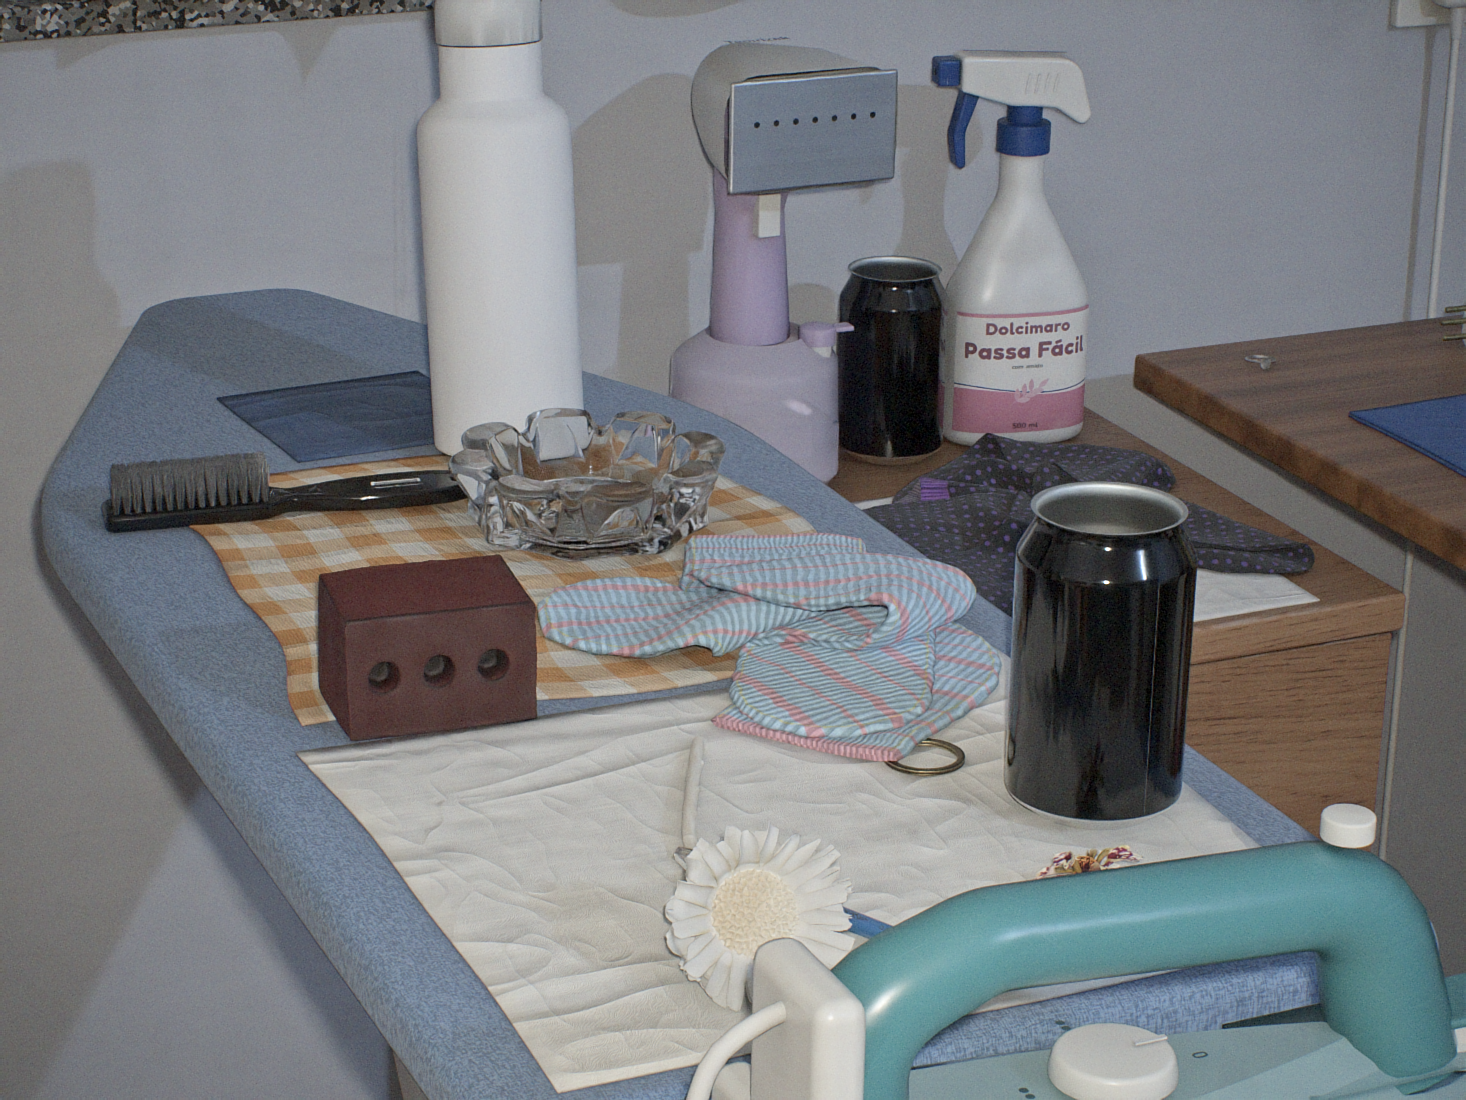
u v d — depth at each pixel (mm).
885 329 2008
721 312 1987
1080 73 2023
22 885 2031
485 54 1557
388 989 1122
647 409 1698
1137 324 2231
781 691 1330
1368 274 2296
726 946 1115
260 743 1302
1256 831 1241
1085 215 2186
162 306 1856
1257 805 1263
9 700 1988
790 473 1610
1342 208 2269
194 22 1872
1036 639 1214
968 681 1355
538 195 1568
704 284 2088
